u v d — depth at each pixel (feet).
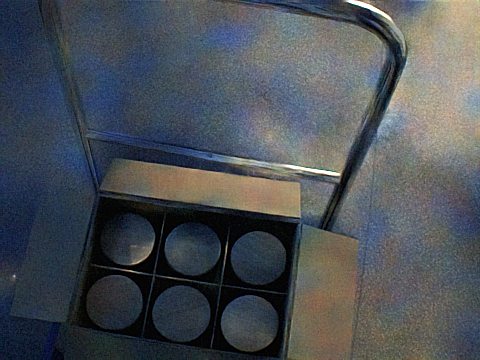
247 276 3.190
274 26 5.656
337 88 5.305
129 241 3.325
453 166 4.876
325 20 5.655
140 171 3.541
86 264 3.233
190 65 5.510
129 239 3.331
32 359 4.368
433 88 5.241
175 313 3.121
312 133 5.116
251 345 3.013
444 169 4.870
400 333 4.270
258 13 5.737
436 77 5.292
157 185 3.423
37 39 5.749
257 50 5.542
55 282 3.173
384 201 4.782
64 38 2.800
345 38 5.548
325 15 2.251
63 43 2.810
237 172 4.995
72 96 3.123
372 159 4.965
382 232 4.661
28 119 5.349
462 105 5.140
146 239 3.325
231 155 3.317
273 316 3.077
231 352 2.919
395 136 5.048
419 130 5.057
